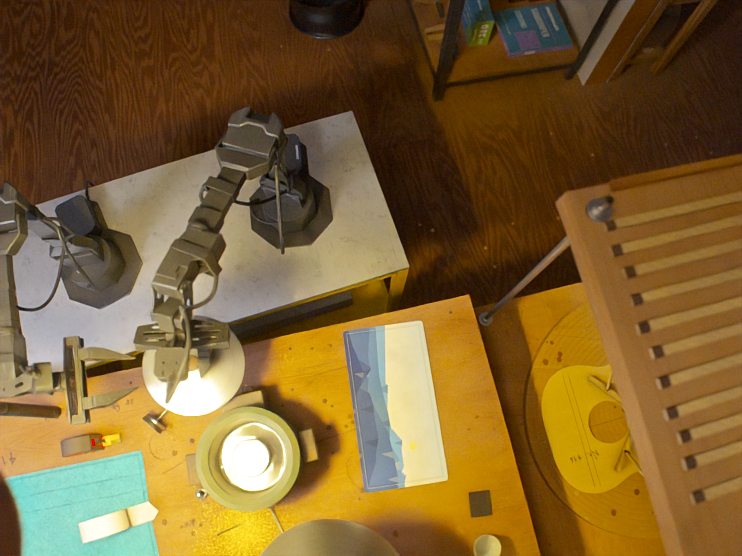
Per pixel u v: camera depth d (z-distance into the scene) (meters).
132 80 2.344
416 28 2.330
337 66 2.373
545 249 2.151
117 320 1.306
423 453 1.073
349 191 1.408
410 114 2.310
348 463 1.068
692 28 2.091
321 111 2.307
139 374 1.108
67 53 2.385
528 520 1.040
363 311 1.919
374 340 1.134
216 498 0.917
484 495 1.049
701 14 2.008
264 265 1.350
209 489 0.919
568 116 2.323
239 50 2.392
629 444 1.214
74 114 2.294
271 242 1.358
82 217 1.322
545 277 2.119
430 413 1.095
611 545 1.191
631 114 2.335
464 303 1.161
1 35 2.413
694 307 0.639
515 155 2.264
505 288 2.105
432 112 2.314
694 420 0.602
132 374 1.108
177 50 2.390
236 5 2.465
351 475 1.061
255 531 1.028
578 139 2.293
